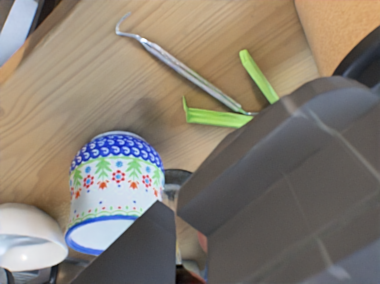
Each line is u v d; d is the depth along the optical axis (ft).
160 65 0.828
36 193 1.268
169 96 0.923
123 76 0.843
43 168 1.136
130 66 0.819
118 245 0.344
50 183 1.221
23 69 0.787
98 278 0.306
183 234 1.826
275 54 0.844
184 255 2.142
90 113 0.940
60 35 0.724
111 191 0.844
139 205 0.844
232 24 0.755
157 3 0.691
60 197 1.317
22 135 0.982
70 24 0.706
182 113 0.989
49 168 1.141
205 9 0.716
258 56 0.843
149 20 0.721
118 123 0.991
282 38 0.805
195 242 1.960
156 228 0.399
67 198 1.331
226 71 0.872
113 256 0.332
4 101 0.862
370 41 0.426
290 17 0.759
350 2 0.508
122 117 0.971
